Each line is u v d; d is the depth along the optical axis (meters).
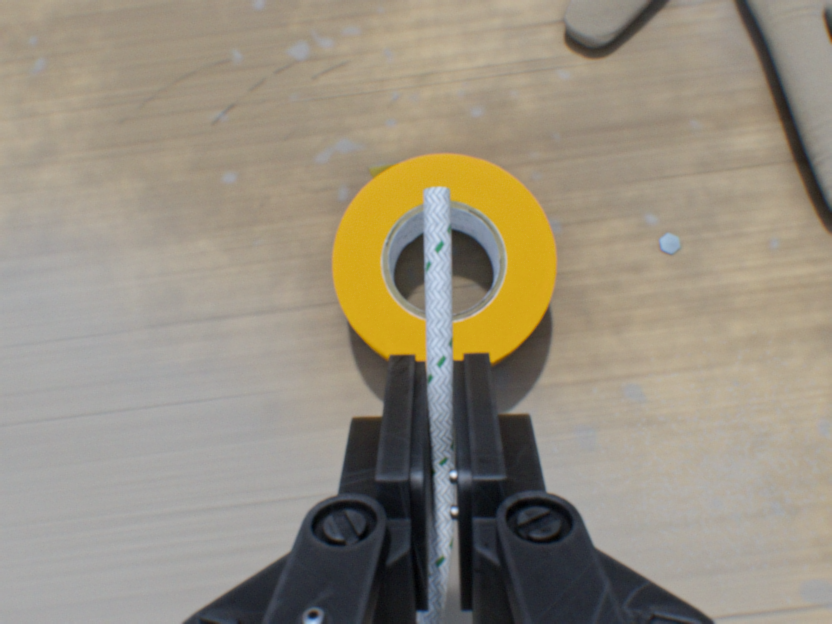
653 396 0.227
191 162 0.245
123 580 0.223
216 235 0.241
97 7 0.256
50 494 0.229
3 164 0.247
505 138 0.243
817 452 0.222
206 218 0.242
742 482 0.222
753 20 0.246
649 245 0.235
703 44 0.246
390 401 0.123
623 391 0.228
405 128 0.244
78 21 0.255
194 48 0.252
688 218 0.236
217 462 0.228
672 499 0.222
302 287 0.237
